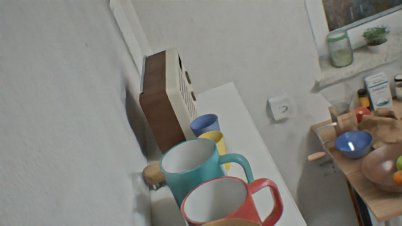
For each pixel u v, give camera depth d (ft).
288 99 6.717
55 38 2.046
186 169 2.457
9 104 1.346
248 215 1.886
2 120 1.267
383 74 6.671
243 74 6.645
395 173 5.397
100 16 3.383
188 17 6.253
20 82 1.483
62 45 2.111
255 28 6.406
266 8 6.317
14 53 1.528
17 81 1.463
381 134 6.153
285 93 6.817
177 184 2.225
